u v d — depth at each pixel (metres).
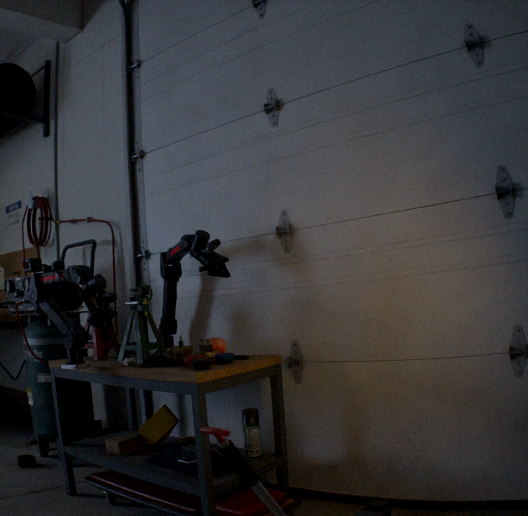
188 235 2.248
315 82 2.107
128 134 2.871
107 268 3.075
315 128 2.100
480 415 1.568
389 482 1.771
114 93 3.127
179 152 2.626
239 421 2.286
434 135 1.757
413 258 1.797
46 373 2.693
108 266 3.069
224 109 2.438
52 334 2.730
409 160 1.822
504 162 1.577
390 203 1.867
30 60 3.972
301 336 2.098
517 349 1.505
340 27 2.032
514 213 1.549
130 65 2.919
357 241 1.953
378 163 1.907
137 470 1.833
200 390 1.645
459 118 1.692
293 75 2.183
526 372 1.473
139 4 2.940
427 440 1.693
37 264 2.772
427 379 1.724
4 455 2.775
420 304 1.768
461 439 1.603
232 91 2.411
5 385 4.028
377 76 1.917
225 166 2.416
